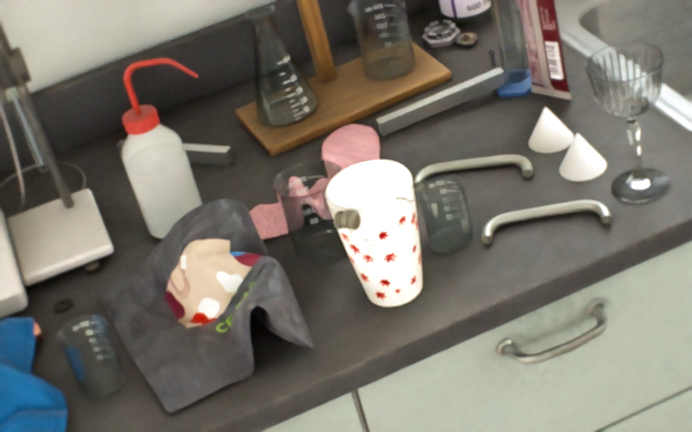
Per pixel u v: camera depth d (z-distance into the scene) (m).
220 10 1.922
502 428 1.559
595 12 1.919
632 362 1.587
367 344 1.425
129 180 1.803
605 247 1.470
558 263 1.465
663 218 1.489
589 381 1.576
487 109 1.752
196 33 1.906
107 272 1.638
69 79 1.875
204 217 1.547
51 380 1.491
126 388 1.452
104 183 1.811
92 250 1.644
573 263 1.459
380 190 1.395
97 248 1.645
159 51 1.888
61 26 1.849
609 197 1.541
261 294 1.418
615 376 1.588
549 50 1.695
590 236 1.491
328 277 1.534
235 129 1.852
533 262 1.476
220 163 1.780
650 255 1.481
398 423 1.499
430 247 1.538
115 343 1.521
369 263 1.427
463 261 1.504
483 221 1.557
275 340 1.463
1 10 1.810
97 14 1.860
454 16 1.939
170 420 1.395
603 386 1.588
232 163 1.781
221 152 1.767
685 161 1.566
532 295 1.445
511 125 1.709
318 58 1.851
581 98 1.724
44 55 1.858
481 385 1.518
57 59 1.868
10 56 1.613
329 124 1.784
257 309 1.474
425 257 1.525
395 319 1.448
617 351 1.571
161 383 1.429
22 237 1.702
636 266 1.523
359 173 1.428
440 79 1.825
